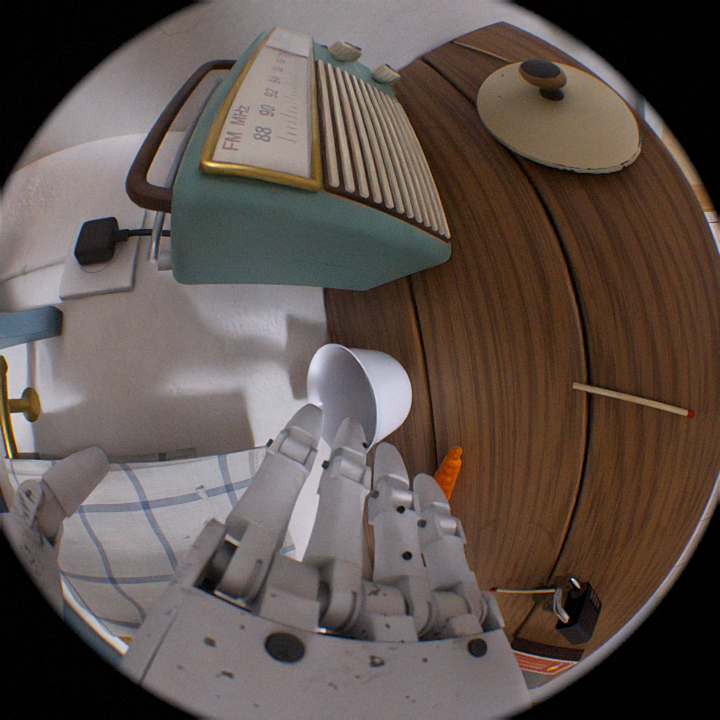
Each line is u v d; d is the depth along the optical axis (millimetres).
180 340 168
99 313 118
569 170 60
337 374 194
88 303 109
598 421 78
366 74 102
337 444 89
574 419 90
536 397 109
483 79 69
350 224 84
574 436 89
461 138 110
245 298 210
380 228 92
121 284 124
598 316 76
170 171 84
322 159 70
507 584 106
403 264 133
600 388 76
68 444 83
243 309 208
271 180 56
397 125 104
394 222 95
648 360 51
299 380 237
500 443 128
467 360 144
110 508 73
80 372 102
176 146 149
